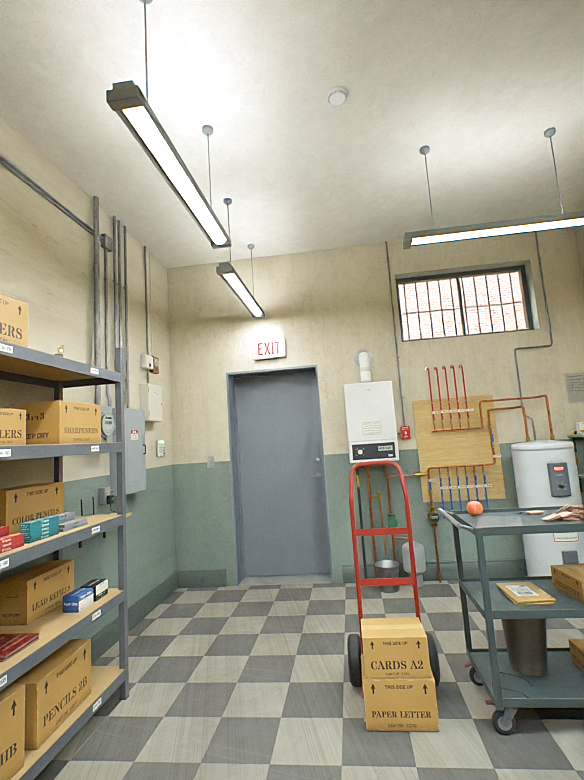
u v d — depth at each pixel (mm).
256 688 2378
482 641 2727
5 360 2009
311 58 2186
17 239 2460
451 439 4018
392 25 2038
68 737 1892
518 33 2125
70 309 2893
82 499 2851
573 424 3917
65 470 2706
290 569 4321
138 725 2128
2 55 2055
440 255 4256
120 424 2552
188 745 1961
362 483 4087
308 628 3087
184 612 3545
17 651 1729
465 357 4108
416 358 4164
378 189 3397
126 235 3680
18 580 2056
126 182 3090
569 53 2261
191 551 4212
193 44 2065
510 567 3823
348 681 2385
